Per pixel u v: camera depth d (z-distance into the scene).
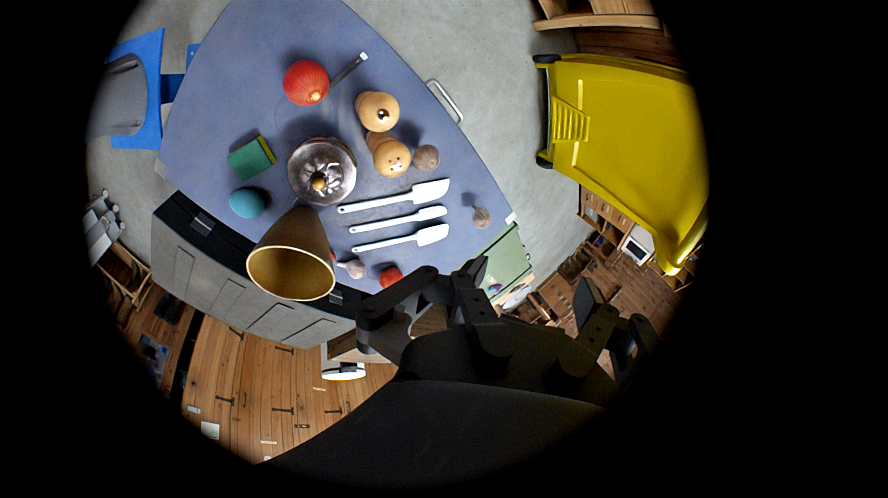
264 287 0.263
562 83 0.784
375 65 0.293
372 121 0.214
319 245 0.276
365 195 0.405
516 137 1.187
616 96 0.496
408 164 0.255
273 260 0.314
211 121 0.253
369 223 0.435
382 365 2.125
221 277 0.441
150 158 0.614
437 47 0.821
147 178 0.646
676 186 0.270
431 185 0.423
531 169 1.373
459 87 0.945
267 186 0.342
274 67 0.251
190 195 0.295
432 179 0.426
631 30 0.397
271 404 0.819
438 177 0.428
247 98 0.260
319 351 1.717
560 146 1.000
